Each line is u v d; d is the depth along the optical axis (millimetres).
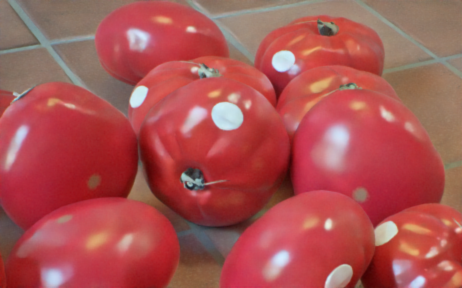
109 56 898
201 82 740
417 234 673
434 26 1091
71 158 708
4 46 1005
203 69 836
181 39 879
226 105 725
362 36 912
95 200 689
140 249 657
